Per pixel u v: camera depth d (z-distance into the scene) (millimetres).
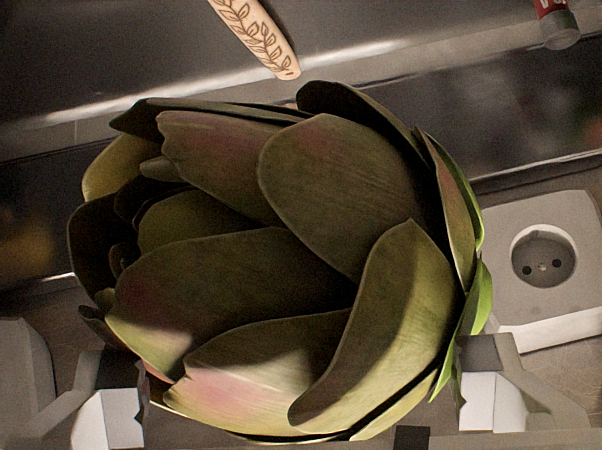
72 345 765
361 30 779
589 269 731
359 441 248
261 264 271
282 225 276
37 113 773
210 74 781
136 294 267
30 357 715
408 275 279
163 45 740
